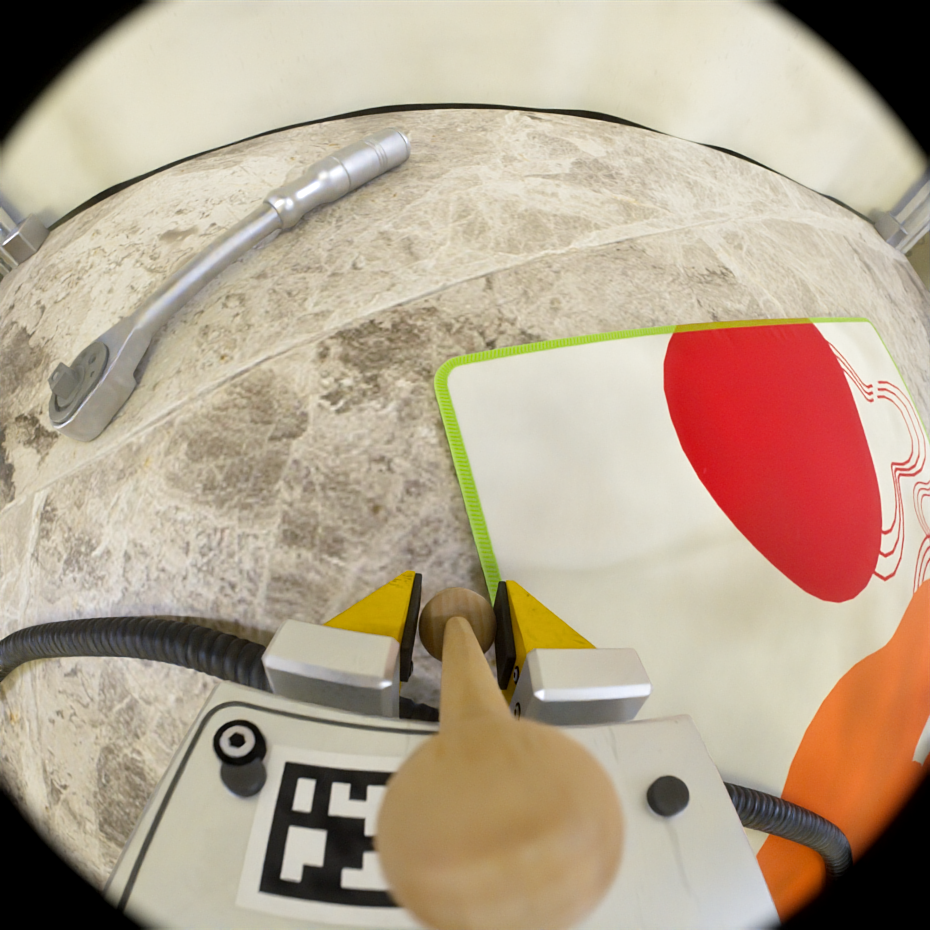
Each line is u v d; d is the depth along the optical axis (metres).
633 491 0.124
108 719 0.089
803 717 0.093
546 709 0.052
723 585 0.113
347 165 0.159
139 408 0.133
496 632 0.090
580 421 0.132
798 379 0.145
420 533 0.121
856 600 0.108
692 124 0.225
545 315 0.151
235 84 0.171
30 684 0.086
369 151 0.162
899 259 0.245
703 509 0.122
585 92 0.226
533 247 0.166
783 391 0.142
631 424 0.132
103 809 0.072
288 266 0.159
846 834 0.064
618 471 0.126
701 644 0.106
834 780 0.079
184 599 0.109
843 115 0.148
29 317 0.160
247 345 0.144
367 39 0.169
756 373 0.144
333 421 0.133
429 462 0.129
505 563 0.115
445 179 0.186
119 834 0.069
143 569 0.112
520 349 0.141
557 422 0.131
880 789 0.070
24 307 0.165
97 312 0.155
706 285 0.165
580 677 0.054
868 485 0.127
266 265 0.160
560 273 0.160
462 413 0.131
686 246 0.176
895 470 0.131
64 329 0.152
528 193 0.183
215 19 0.110
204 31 0.115
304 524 0.120
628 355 0.142
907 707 0.085
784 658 0.103
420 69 0.203
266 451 0.128
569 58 0.190
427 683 0.105
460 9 0.151
